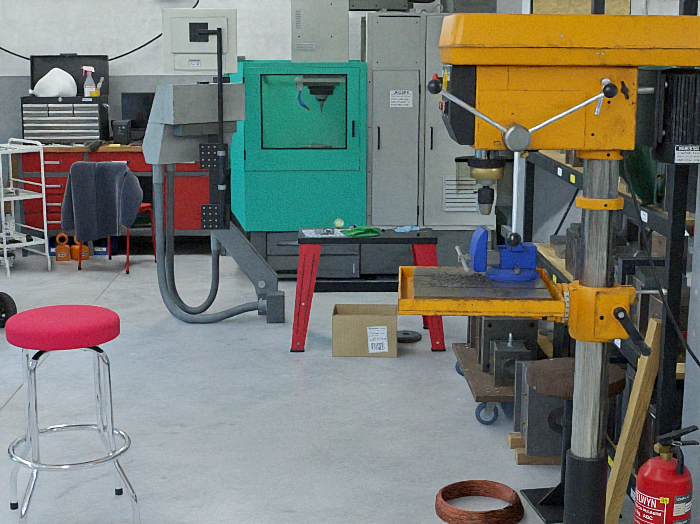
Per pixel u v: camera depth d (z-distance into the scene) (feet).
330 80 25.247
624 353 12.820
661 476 9.892
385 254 24.752
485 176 9.321
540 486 13.273
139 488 13.186
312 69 23.727
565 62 8.832
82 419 15.616
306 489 13.182
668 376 11.348
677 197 10.977
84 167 25.384
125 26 28.540
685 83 9.115
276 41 28.728
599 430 9.796
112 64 28.723
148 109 28.260
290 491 13.121
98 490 13.117
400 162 24.226
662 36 8.801
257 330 20.544
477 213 24.500
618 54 8.821
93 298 23.101
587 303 9.515
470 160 9.362
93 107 27.349
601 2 14.103
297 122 27.950
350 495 13.008
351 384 17.284
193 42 20.633
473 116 9.058
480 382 15.743
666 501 9.869
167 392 16.857
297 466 13.905
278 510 12.580
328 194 24.282
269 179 24.179
